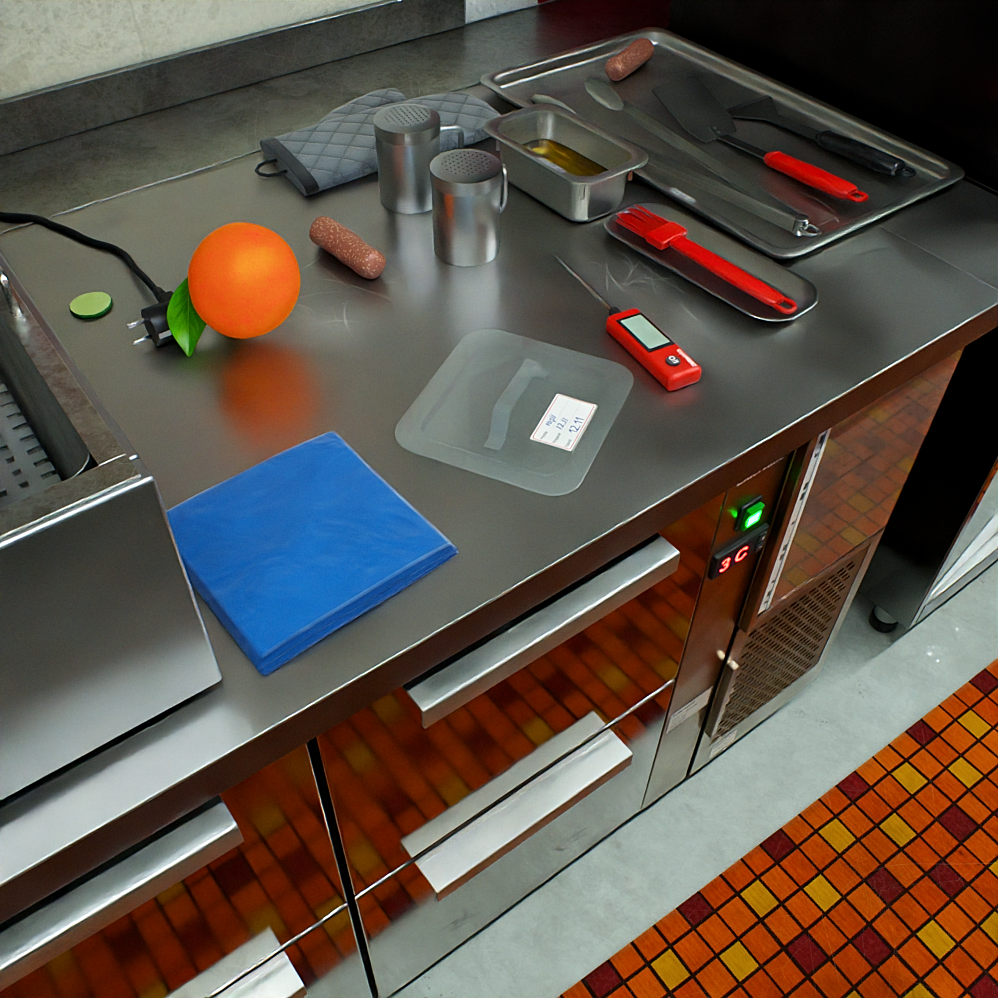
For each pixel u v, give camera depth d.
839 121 1.195
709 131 1.178
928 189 1.064
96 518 0.484
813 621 1.287
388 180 1.030
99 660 0.546
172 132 1.184
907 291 0.961
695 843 1.383
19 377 0.651
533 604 0.733
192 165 1.126
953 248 1.018
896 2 1.114
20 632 0.498
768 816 1.412
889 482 1.130
